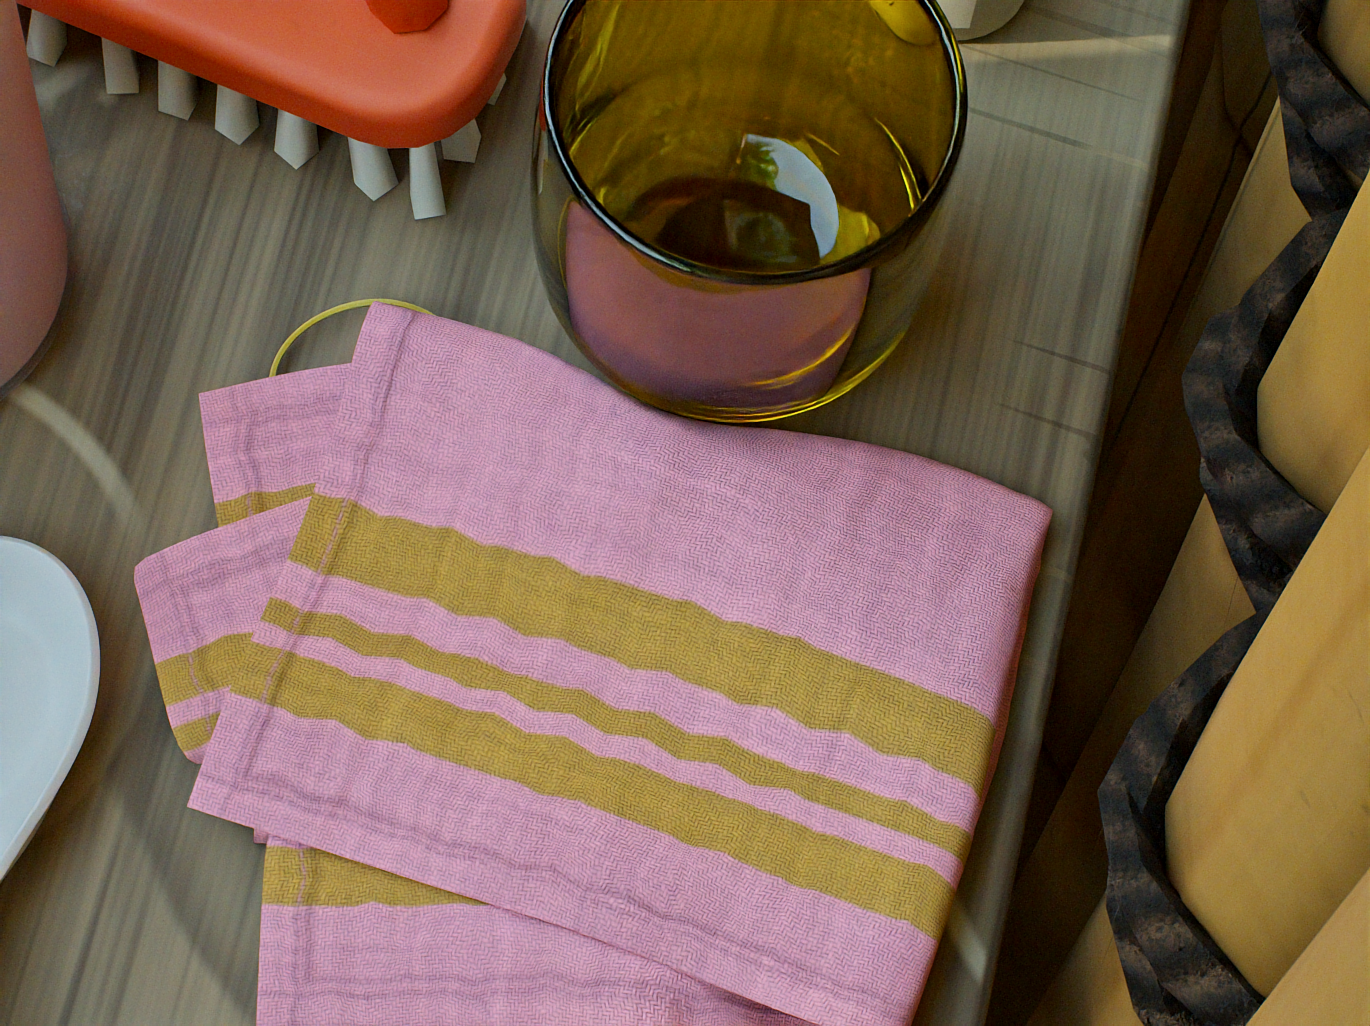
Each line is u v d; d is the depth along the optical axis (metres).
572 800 0.720
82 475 0.764
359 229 0.786
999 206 0.796
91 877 0.735
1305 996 0.464
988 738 0.733
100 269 0.780
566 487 0.740
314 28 0.757
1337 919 0.476
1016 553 0.752
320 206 0.788
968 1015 0.735
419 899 0.723
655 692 0.729
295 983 0.725
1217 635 0.748
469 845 0.720
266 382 0.760
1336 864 0.571
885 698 0.730
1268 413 0.682
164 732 0.746
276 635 0.739
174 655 0.745
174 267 0.781
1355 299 0.619
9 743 0.737
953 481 0.757
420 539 0.747
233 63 0.757
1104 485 1.128
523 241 0.787
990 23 0.803
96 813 0.739
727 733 0.727
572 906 0.713
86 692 0.729
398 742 0.729
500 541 0.743
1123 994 0.706
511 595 0.740
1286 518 0.667
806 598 0.737
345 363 0.775
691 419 0.758
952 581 0.745
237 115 0.783
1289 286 0.686
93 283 0.779
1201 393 0.690
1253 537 0.691
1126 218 0.797
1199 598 0.748
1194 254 0.983
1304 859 0.583
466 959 0.718
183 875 0.736
